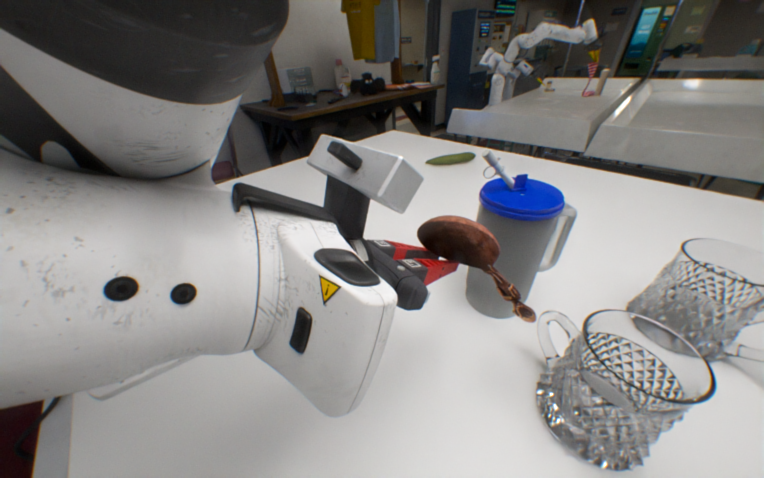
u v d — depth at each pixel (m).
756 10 4.671
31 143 0.094
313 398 0.120
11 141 0.093
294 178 0.939
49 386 0.085
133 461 0.291
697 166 1.033
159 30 0.064
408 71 7.198
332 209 0.174
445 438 0.290
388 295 0.109
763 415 0.289
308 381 0.120
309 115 1.963
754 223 0.565
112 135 0.094
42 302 0.076
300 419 0.314
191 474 0.278
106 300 0.085
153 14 0.062
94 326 0.084
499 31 4.330
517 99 2.241
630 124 1.431
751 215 0.589
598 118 1.341
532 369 0.345
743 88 1.873
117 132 0.093
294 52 2.698
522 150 3.553
